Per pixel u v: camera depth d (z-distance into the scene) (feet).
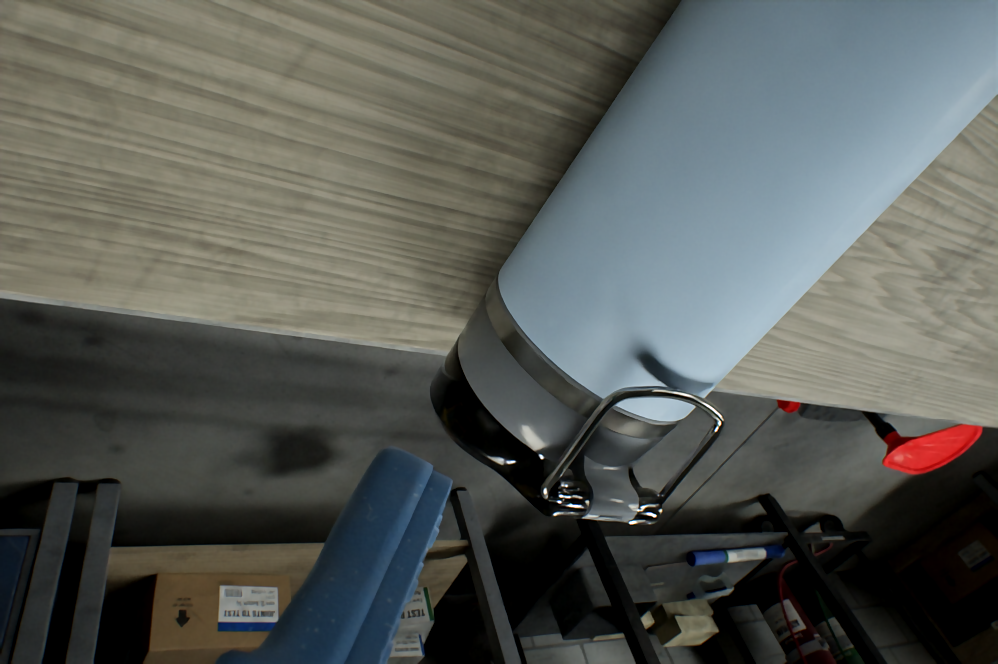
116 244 0.649
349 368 4.517
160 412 4.296
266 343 4.154
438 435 5.325
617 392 0.566
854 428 7.472
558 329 0.598
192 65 0.557
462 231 0.761
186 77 0.563
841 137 0.475
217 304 0.733
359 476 5.401
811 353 1.161
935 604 11.152
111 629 4.854
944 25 0.434
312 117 0.618
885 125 0.470
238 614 4.595
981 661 10.088
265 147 0.625
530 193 0.751
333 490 5.432
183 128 0.591
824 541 8.184
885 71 0.451
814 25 0.454
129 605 4.705
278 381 4.409
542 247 0.617
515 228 0.780
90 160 0.587
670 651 8.333
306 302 0.766
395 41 0.592
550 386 0.615
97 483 4.576
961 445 5.327
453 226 0.752
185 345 3.982
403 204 0.713
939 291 1.142
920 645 10.600
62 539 4.143
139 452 4.492
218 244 0.682
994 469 9.864
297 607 0.214
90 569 4.081
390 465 0.278
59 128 0.561
